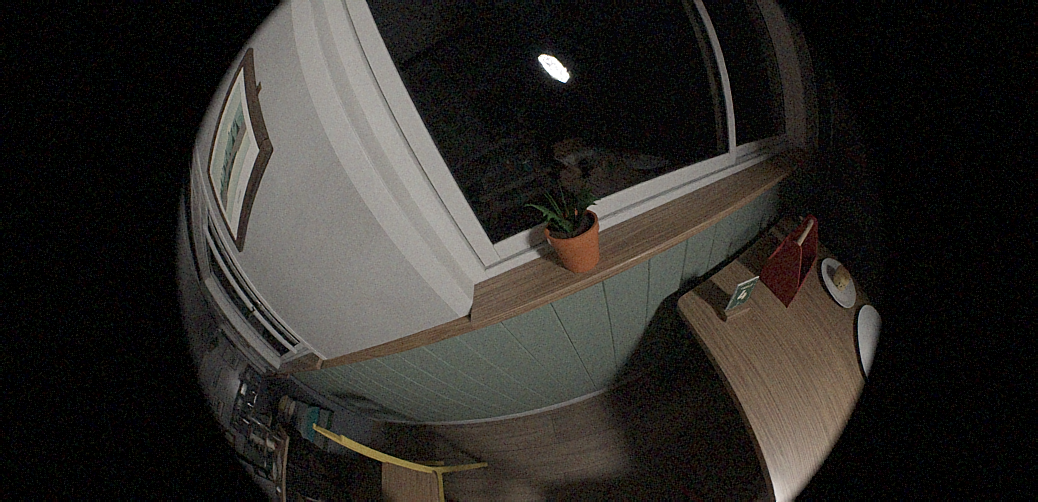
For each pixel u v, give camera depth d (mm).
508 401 744
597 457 645
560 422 865
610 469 568
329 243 249
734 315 296
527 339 463
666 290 456
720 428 448
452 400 686
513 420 952
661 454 521
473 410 798
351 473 594
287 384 690
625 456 595
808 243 191
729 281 371
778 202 362
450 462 783
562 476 614
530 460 730
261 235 179
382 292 328
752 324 265
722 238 391
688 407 633
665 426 624
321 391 732
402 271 310
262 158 100
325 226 231
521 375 585
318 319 344
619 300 436
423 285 334
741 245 433
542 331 453
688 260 407
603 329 496
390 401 706
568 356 552
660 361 821
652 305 481
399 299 344
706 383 667
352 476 576
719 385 614
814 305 147
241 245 145
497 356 493
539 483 608
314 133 146
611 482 509
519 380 609
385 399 690
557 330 460
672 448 517
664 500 310
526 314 409
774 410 108
